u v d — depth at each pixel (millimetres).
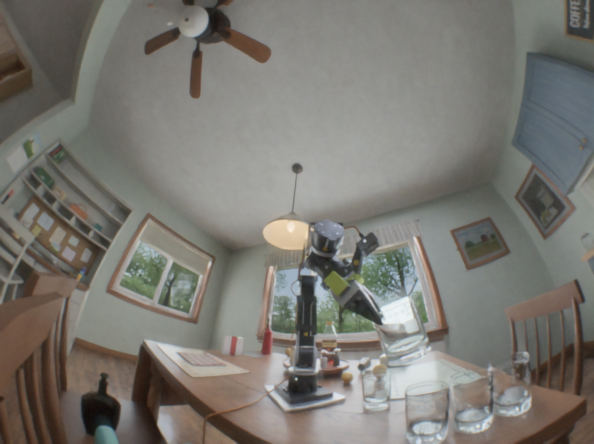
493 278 879
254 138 1372
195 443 290
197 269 2445
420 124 1091
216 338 2075
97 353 571
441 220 1568
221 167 1637
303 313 466
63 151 570
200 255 2594
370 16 512
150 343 425
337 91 1007
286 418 193
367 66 817
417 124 1099
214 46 701
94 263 971
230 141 1390
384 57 734
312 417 200
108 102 779
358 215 2164
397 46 642
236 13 522
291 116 1202
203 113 1141
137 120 1057
